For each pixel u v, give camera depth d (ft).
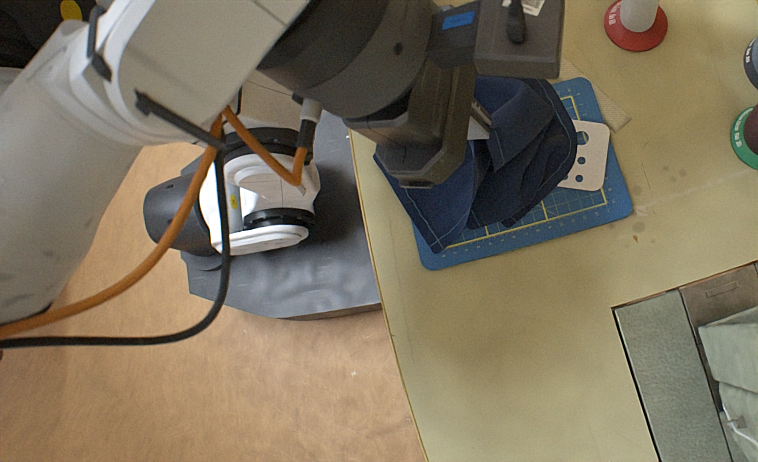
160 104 0.571
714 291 1.467
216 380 3.582
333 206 3.568
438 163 1.122
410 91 1.022
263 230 2.955
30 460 3.286
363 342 3.771
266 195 2.318
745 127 1.560
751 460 0.954
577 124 1.626
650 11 1.602
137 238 3.966
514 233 1.520
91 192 0.606
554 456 1.317
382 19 0.854
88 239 0.648
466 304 1.462
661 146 1.620
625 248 1.518
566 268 1.499
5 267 0.546
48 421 3.380
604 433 1.341
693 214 1.551
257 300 3.323
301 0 0.667
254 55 0.653
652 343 1.425
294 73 0.808
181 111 0.602
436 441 1.324
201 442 3.380
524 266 1.500
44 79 0.517
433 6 1.101
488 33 0.912
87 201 0.606
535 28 0.915
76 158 0.567
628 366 1.406
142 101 0.540
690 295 1.470
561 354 1.418
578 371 1.402
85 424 3.376
